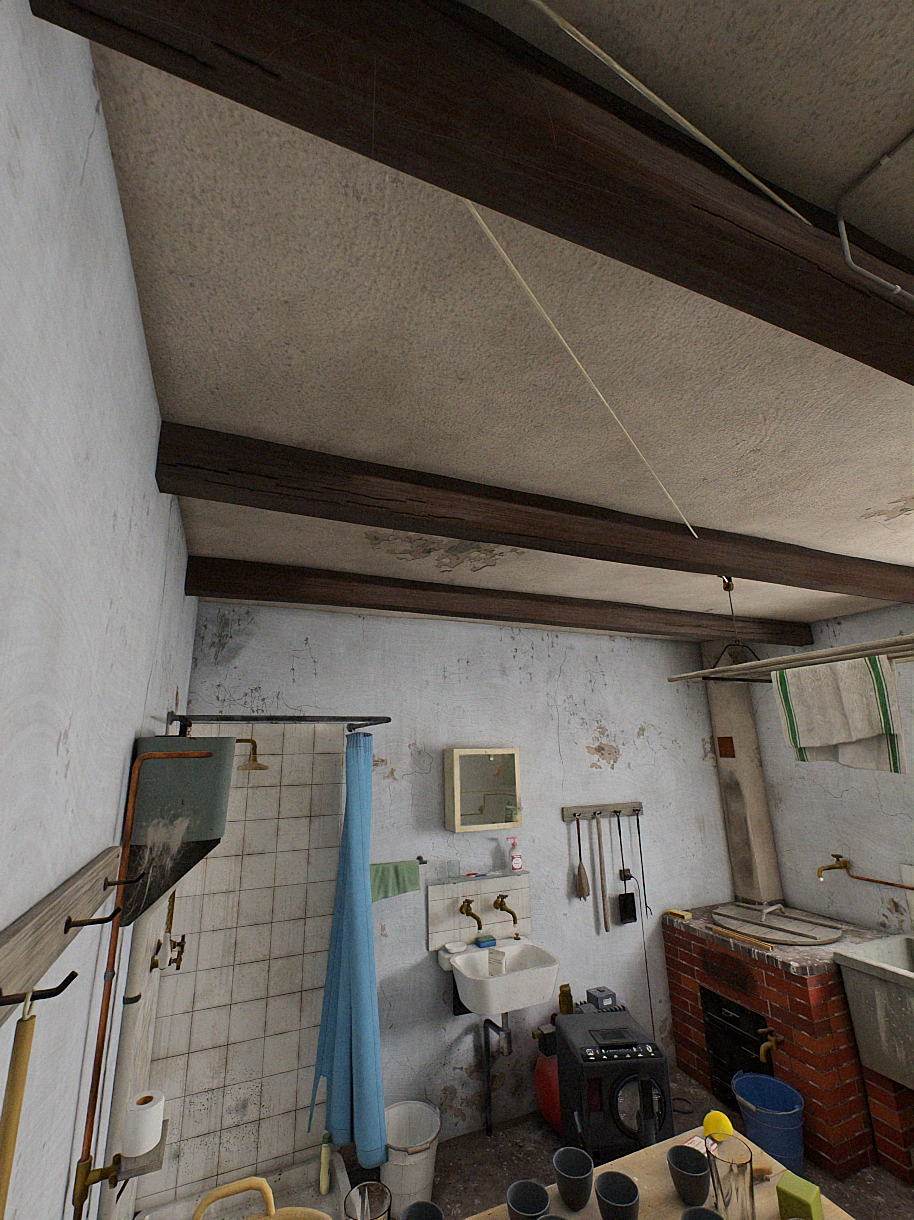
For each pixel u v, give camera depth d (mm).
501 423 1229
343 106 499
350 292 868
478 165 552
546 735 3205
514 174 562
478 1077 2590
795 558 1992
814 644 3319
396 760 2812
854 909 2989
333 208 733
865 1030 2335
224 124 631
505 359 1023
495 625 3251
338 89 487
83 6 432
